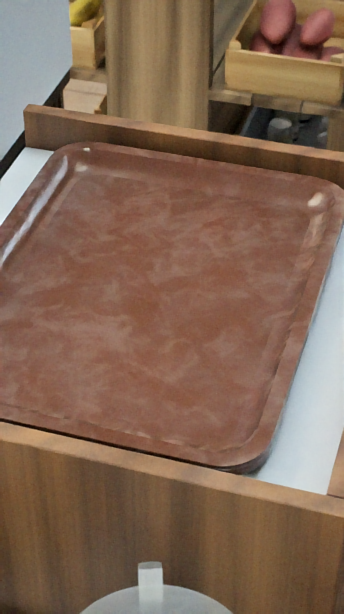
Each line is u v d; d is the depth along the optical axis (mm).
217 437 937
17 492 927
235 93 2311
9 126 1736
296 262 1119
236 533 877
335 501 843
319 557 866
